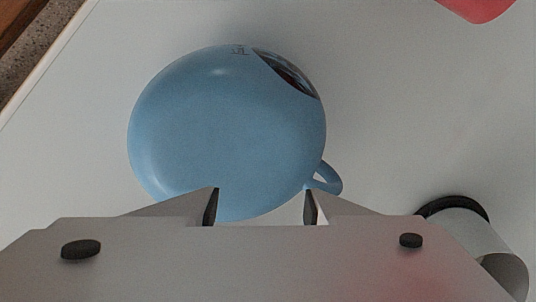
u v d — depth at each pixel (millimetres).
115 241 94
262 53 269
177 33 287
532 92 420
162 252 92
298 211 357
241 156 257
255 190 266
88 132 283
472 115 400
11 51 843
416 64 363
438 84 376
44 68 265
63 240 92
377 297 85
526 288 372
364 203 380
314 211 165
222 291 80
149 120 237
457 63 378
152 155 240
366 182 375
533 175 451
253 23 304
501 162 429
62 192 286
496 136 417
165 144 239
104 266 84
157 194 249
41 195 282
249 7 300
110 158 292
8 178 273
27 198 280
